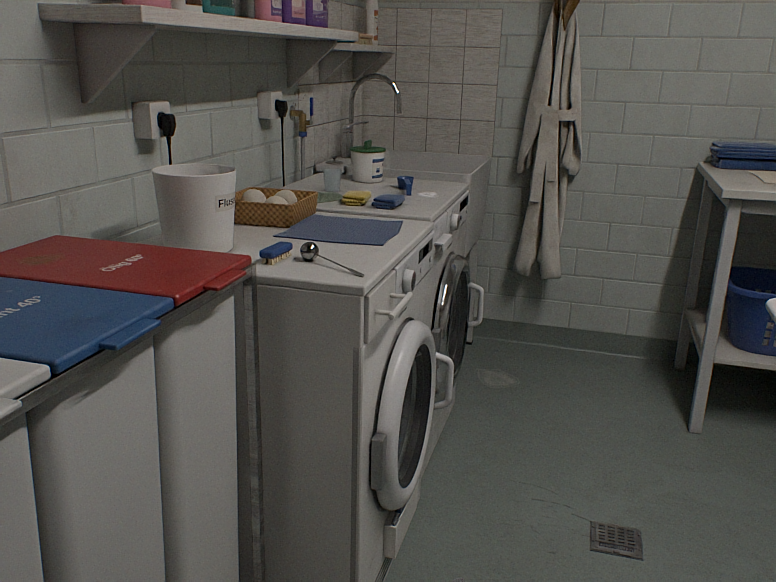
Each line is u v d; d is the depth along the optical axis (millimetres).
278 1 2027
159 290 1096
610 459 2425
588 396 2873
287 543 1575
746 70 2821
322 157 2855
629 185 3059
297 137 2600
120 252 1294
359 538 1521
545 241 3042
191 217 1471
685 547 2000
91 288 1096
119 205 1657
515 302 3346
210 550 1349
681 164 2981
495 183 3212
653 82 2921
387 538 1731
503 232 3264
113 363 988
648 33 2875
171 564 1250
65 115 1460
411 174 2669
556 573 1882
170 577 1258
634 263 3148
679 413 2756
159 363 1127
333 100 2905
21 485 848
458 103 3153
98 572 1017
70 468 929
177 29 1679
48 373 830
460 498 2187
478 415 2695
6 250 1286
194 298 1134
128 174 1676
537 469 2354
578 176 3105
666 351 3220
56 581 959
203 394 1245
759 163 2723
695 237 2981
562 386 2953
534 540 2008
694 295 3033
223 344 1294
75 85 1479
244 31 1686
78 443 938
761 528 2092
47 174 1430
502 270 3317
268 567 1609
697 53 2849
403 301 1474
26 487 857
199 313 1197
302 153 2552
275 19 2028
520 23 2992
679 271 3106
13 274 1153
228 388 1335
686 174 2987
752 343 2585
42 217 1429
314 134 2749
